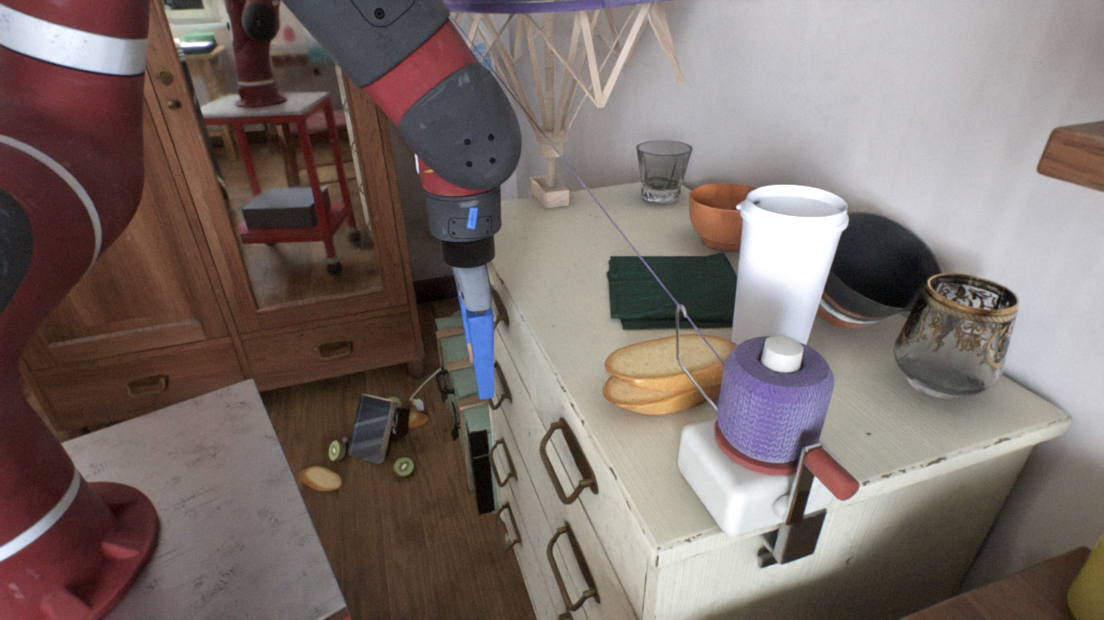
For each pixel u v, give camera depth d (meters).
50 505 0.483
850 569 0.561
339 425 1.810
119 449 0.677
